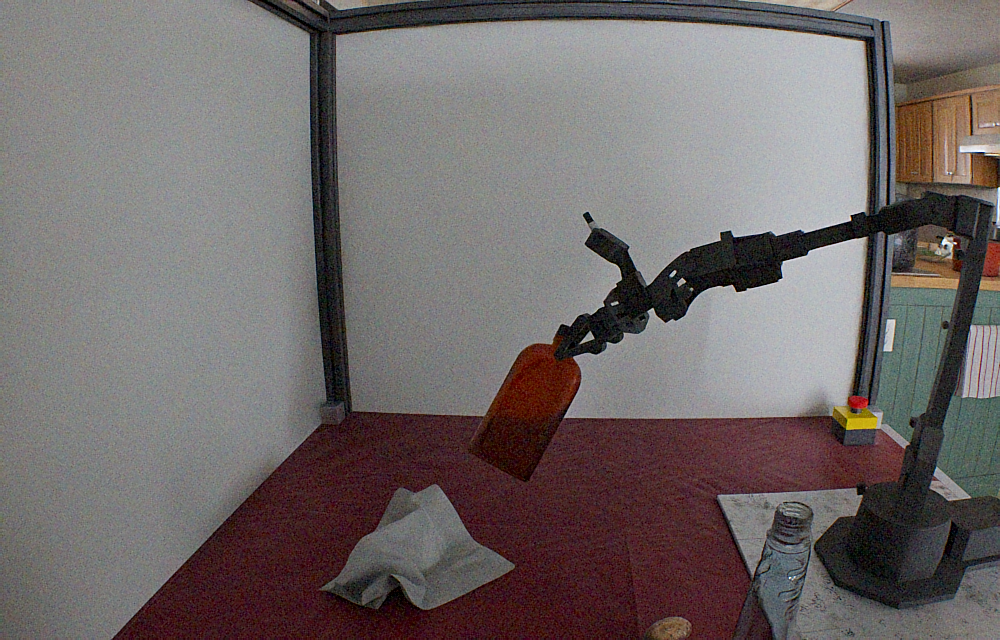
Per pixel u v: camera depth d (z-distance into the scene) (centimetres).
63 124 47.6
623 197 108.6
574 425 115.3
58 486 48.0
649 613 60.5
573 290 113.5
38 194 45.4
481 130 109.0
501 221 112.3
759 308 109.7
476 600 64.4
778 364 111.6
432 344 119.3
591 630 58.5
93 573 51.4
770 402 113.4
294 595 64.3
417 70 107.7
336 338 117.2
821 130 100.6
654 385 115.6
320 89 107.6
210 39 72.1
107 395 56.5
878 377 105.4
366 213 115.1
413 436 111.6
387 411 123.7
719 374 113.5
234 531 77.3
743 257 67.5
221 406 80.6
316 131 108.6
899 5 286.3
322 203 112.5
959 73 409.8
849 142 100.2
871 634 50.0
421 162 111.6
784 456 96.4
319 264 114.3
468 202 112.3
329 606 62.7
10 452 42.1
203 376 76.1
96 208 54.0
